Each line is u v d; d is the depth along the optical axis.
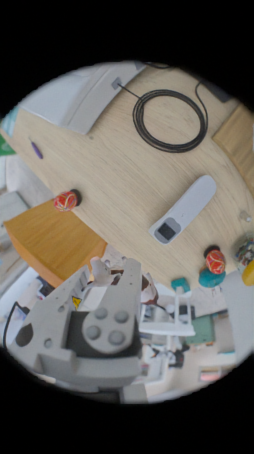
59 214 0.984
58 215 0.966
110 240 0.253
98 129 0.124
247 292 0.649
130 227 0.218
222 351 0.929
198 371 0.856
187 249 0.209
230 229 0.154
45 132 0.131
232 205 0.131
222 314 1.785
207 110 0.063
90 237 0.931
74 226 0.950
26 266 1.241
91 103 0.070
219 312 1.828
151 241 0.223
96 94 0.059
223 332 1.348
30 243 0.596
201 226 0.173
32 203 1.375
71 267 0.640
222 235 0.167
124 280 0.071
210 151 0.102
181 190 0.152
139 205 0.188
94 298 1.267
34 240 0.633
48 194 1.163
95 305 1.207
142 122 0.105
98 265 0.088
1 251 0.920
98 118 0.111
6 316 0.848
